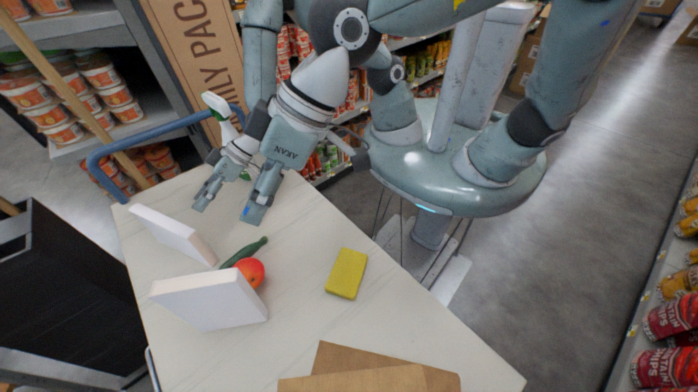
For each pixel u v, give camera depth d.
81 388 0.979
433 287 1.281
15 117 0.920
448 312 0.536
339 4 0.210
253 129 0.276
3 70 1.066
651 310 1.146
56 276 0.751
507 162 0.579
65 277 0.769
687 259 1.316
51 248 0.751
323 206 0.745
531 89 0.452
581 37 0.314
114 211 0.756
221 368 0.480
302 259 0.630
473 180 0.647
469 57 0.557
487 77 0.725
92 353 0.974
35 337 0.806
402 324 0.523
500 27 0.642
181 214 0.741
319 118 0.264
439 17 0.227
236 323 0.519
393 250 1.359
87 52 0.990
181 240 0.561
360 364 0.477
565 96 0.413
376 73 0.693
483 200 0.633
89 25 0.761
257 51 0.527
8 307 0.714
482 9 0.238
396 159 0.734
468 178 0.655
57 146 0.901
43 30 0.712
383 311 0.541
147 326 0.535
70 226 0.915
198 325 0.494
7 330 0.743
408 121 0.747
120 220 0.732
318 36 0.228
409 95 0.732
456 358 0.480
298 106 0.253
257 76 0.542
